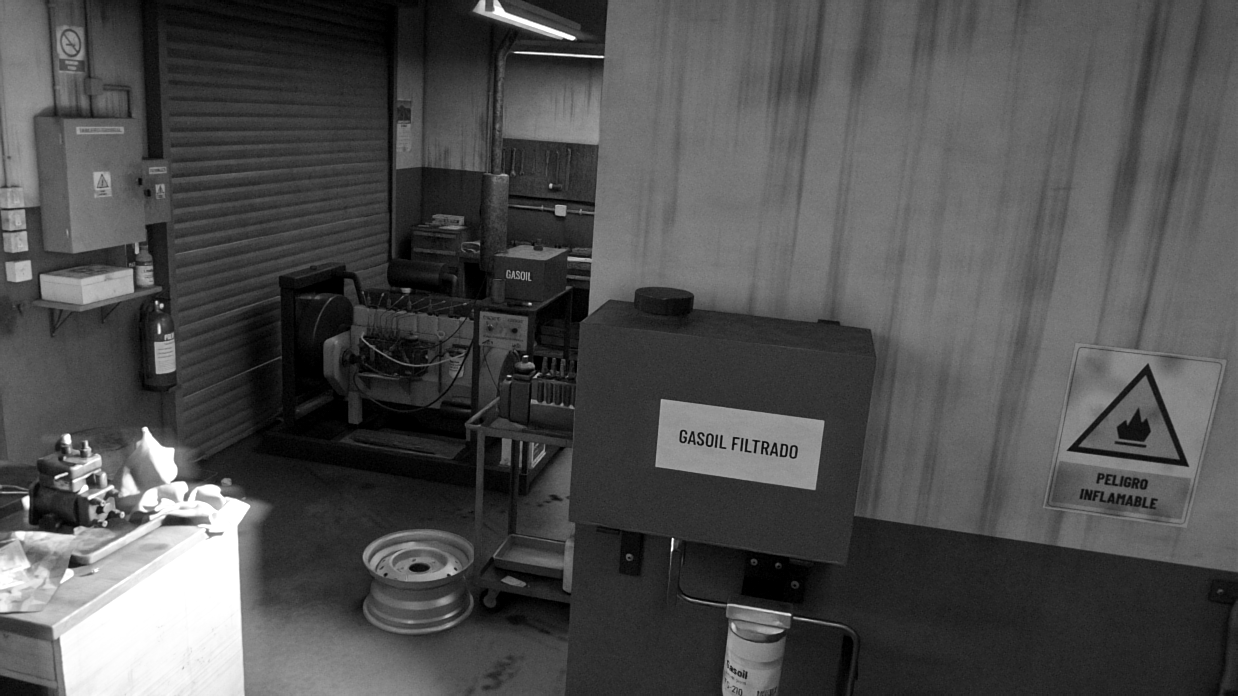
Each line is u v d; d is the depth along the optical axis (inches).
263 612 139.38
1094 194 44.85
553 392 134.21
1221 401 45.65
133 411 176.55
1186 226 44.24
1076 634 49.97
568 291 202.89
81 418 163.54
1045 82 44.23
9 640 71.12
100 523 81.73
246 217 201.79
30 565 76.03
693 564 54.14
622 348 44.44
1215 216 43.85
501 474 188.32
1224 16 41.89
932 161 46.20
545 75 276.69
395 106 261.80
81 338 161.37
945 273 47.28
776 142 47.70
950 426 48.98
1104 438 47.29
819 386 42.70
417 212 292.73
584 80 274.42
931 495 50.04
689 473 45.12
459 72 282.40
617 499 46.30
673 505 45.69
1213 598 47.70
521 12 144.49
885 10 45.11
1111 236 45.11
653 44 47.97
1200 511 47.06
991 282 46.87
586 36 271.36
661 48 47.93
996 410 48.25
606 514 46.62
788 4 46.05
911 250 47.40
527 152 281.76
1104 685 50.25
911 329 48.30
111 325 168.17
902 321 48.31
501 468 189.47
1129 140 43.97
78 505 81.55
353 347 203.43
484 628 139.60
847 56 45.99
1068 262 45.83
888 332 48.60
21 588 72.99
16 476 93.71
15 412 149.12
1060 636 50.19
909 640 52.21
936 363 48.40
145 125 170.50
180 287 182.57
